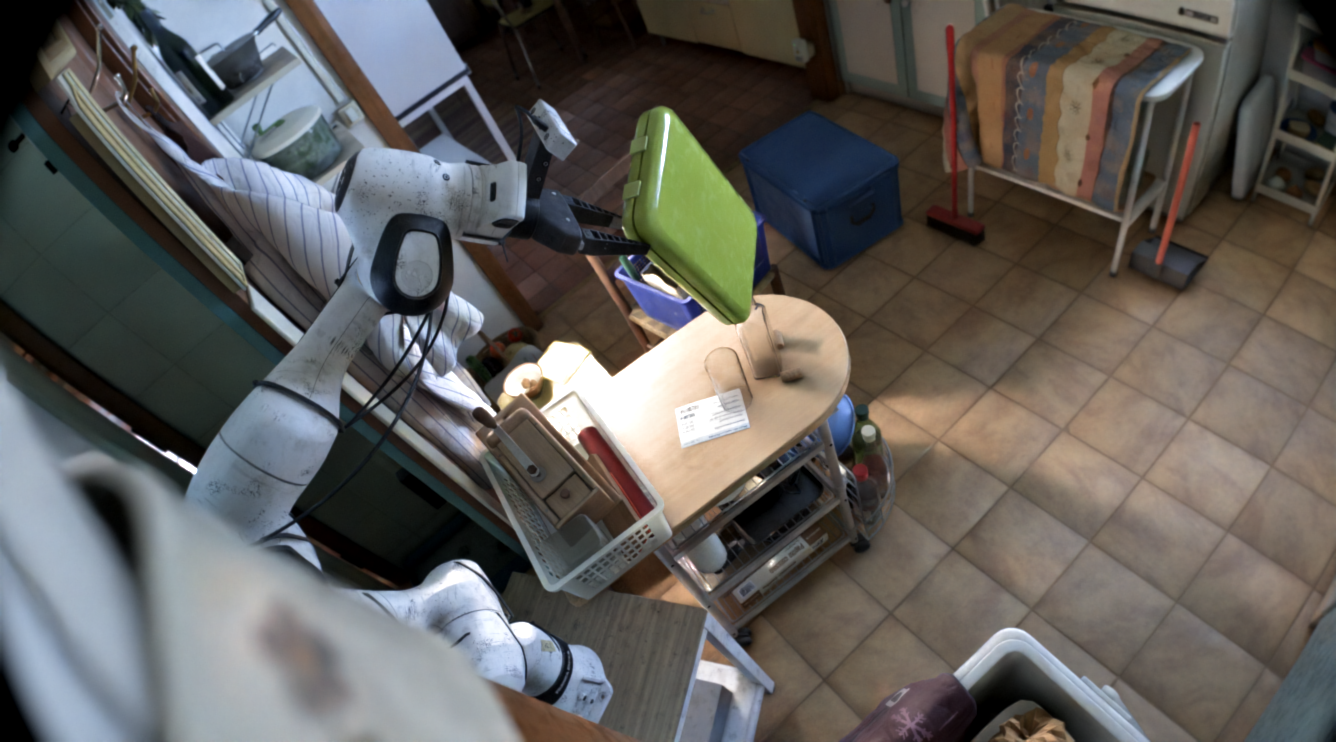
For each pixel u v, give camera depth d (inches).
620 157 142.44
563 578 42.50
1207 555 60.40
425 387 45.01
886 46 111.53
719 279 38.15
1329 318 69.21
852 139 98.80
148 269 52.57
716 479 49.29
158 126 40.58
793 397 51.54
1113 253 85.76
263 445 24.63
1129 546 63.74
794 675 67.51
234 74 59.66
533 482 44.86
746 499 53.83
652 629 47.74
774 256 107.10
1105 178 72.24
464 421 52.29
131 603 3.24
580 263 123.45
